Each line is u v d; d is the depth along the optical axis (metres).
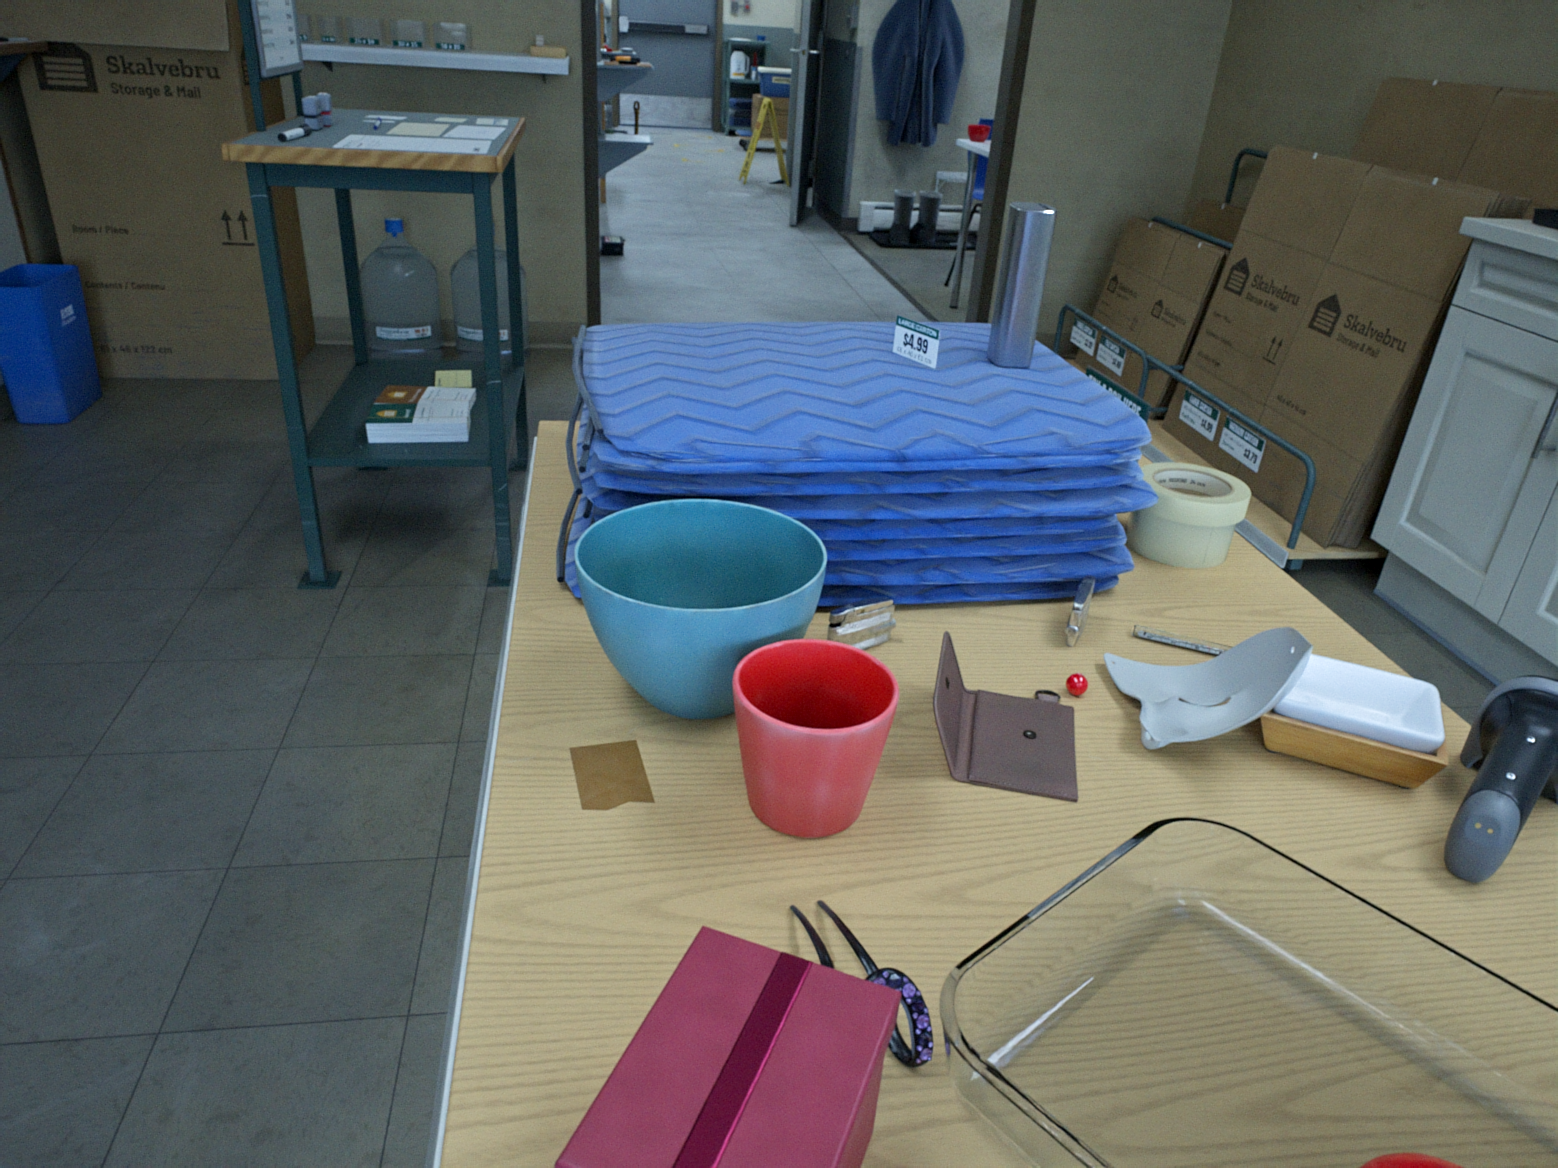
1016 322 1.076
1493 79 2.842
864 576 0.969
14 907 1.560
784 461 0.908
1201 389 3.148
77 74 3.196
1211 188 4.156
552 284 4.127
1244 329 3.187
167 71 3.224
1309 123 3.579
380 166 2.046
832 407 0.976
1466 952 0.650
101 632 2.221
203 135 3.315
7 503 2.726
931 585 1.001
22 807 1.746
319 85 3.710
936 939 0.634
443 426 2.432
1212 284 3.424
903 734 0.815
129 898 1.589
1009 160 4.142
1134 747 0.818
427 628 2.311
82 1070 1.336
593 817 0.711
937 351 1.074
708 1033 0.451
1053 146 4.151
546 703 0.823
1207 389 3.327
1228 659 0.881
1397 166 3.028
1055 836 0.722
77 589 2.369
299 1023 1.415
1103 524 1.005
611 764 0.761
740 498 0.936
